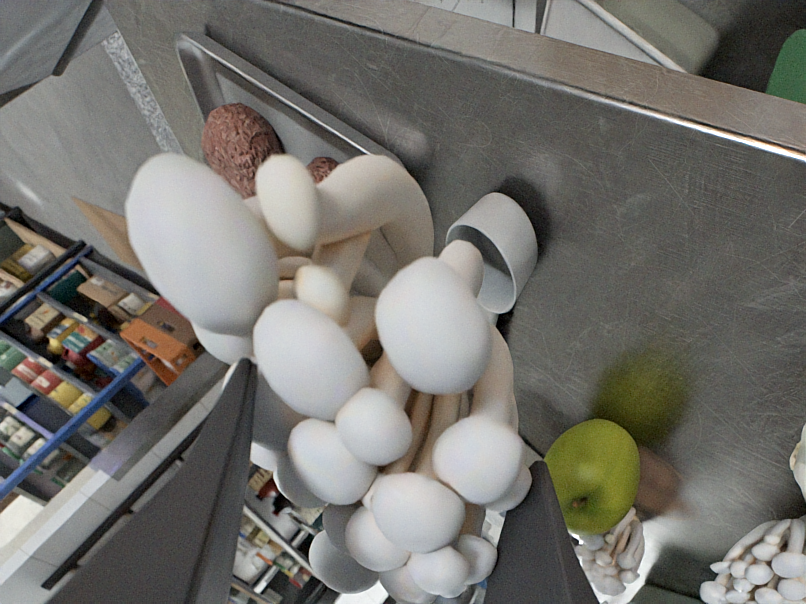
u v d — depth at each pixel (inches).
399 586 4.40
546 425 16.63
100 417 97.27
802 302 8.95
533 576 4.18
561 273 11.35
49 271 108.18
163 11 11.64
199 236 2.36
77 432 112.29
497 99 9.05
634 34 20.07
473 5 32.95
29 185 102.07
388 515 3.28
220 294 2.57
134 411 113.55
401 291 2.52
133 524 2.31
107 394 94.50
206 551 2.46
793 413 10.92
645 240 9.63
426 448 3.82
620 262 10.31
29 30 23.28
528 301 12.60
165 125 61.29
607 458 12.99
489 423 3.13
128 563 2.23
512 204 10.06
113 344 100.86
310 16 9.77
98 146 74.31
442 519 3.27
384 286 4.42
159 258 2.45
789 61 20.70
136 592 2.20
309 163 12.04
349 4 9.70
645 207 9.13
